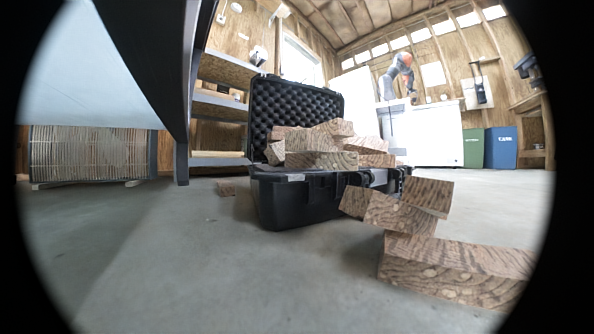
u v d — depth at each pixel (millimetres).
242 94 1110
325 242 130
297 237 145
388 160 212
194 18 55
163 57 55
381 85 1164
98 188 233
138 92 131
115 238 82
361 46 2071
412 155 931
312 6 1457
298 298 64
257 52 928
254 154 519
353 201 106
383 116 1381
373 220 85
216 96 617
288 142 173
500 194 126
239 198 309
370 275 74
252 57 1011
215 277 76
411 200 84
